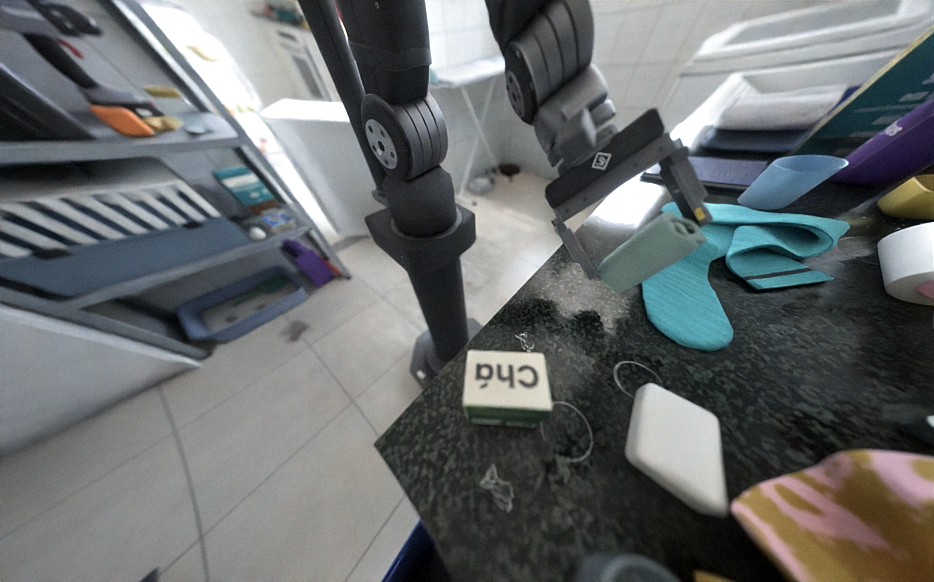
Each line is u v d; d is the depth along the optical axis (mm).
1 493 1032
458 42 1830
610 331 320
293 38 3179
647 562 197
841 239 421
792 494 224
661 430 220
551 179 2561
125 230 1163
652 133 236
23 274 919
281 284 1518
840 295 353
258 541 864
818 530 214
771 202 474
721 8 1531
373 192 646
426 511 211
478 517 208
